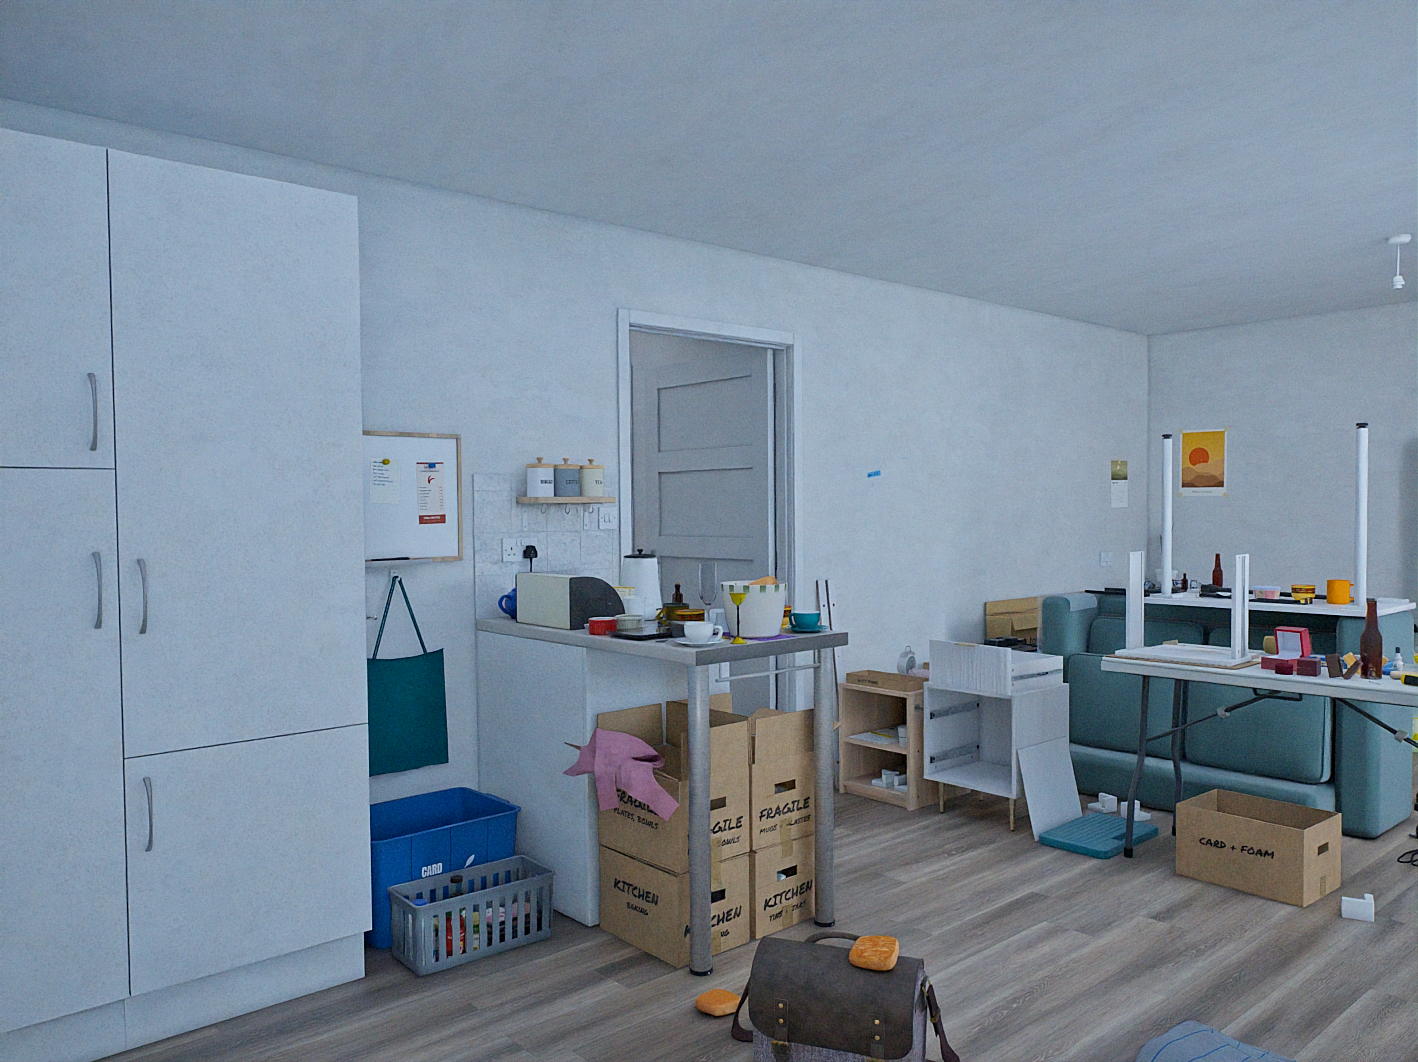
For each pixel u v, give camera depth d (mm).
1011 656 4578
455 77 2722
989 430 5841
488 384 3800
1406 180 3673
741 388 5013
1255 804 3807
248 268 2672
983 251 4649
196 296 2593
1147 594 4977
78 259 2426
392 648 3580
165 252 2546
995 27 2465
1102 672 4820
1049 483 6253
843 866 3844
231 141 3179
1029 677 4258
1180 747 4562
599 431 4122
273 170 3293
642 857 3123
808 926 3299
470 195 3739
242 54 2574
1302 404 6323
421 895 3224
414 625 3603
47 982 2413
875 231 4292
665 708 3485
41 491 2387
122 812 2507
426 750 3625
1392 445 5979
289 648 2757
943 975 2947
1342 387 6160
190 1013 2671
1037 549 6181
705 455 5198
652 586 3753
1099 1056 2508
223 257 2632
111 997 2499
